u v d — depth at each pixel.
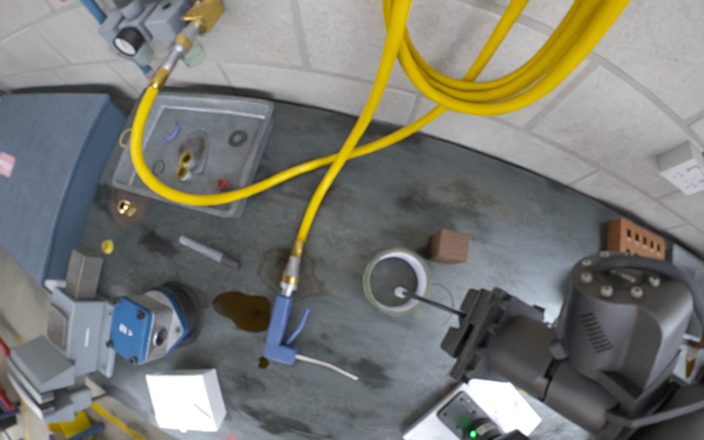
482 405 0.420
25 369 0.241
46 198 0.453
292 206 0.496
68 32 0.331
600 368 0.102
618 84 0.239
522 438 0.292
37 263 0.422
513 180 0.513
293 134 0.522
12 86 0.586
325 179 0.473
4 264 1.298
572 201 0.508
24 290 1.272
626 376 0.089
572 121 0.347
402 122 0.527
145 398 0.419
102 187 0.500
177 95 0.487
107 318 0.430
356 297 0.469
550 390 0.140
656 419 0.066
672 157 0.269
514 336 0.182
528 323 0.185
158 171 0.504
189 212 0.492
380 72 0.271
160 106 0.524
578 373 0.128
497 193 0.507
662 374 0.077
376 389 0.440
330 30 0.336
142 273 0.468
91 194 0.559
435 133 0.529
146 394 0.421
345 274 0.476
